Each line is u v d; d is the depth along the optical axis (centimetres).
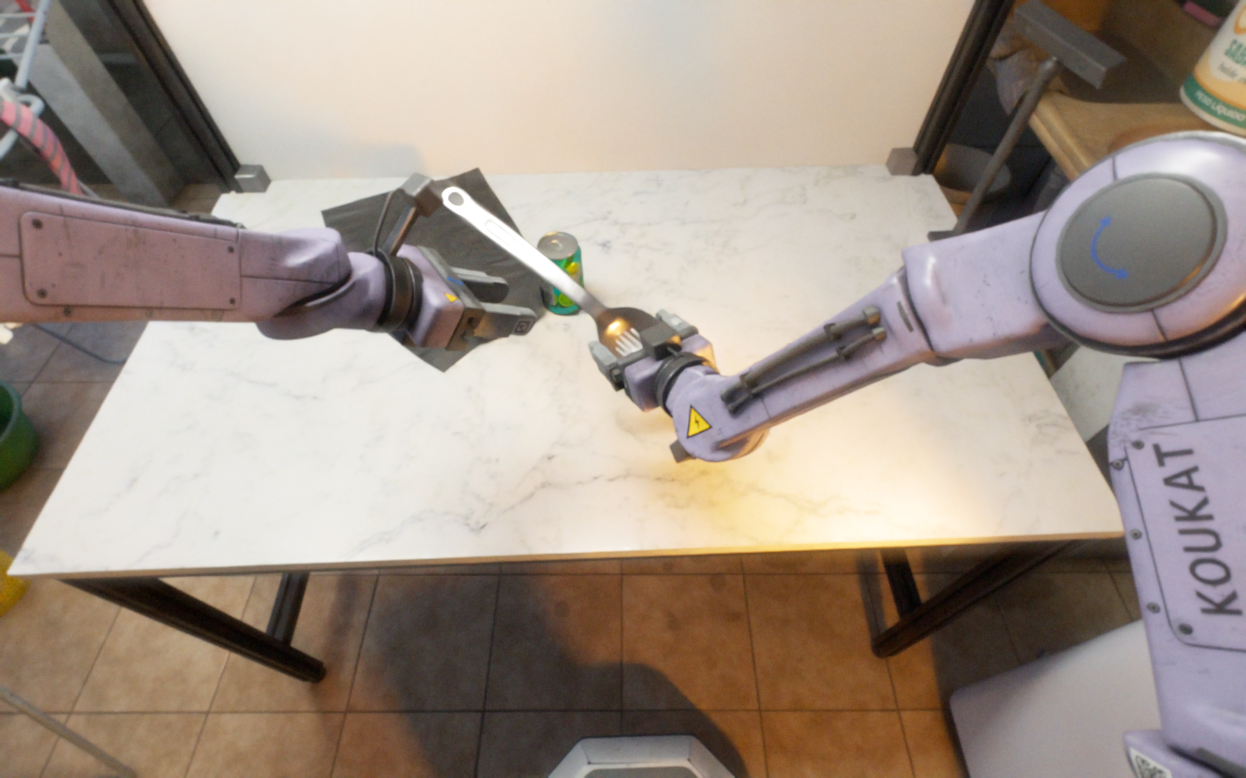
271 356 87.4
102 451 78.2
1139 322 24.8
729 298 93.9
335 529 71.8
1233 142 23.0
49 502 74.0
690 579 144.5
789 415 46.0
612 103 102.6
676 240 101.9
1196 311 23.3
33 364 184.0
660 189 110.1
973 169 173.3
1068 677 90.2
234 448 78.4
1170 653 24.6
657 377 59.9
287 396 83.2
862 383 40.1
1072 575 144.6
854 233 102.8
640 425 80.2
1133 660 78.6
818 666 133.0
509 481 75.4
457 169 111.8
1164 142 24.5
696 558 147.5
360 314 46.4
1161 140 24.9
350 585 144.0
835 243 101.3
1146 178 24.4
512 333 59.1
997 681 108.3
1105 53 69.3
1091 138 103.2
